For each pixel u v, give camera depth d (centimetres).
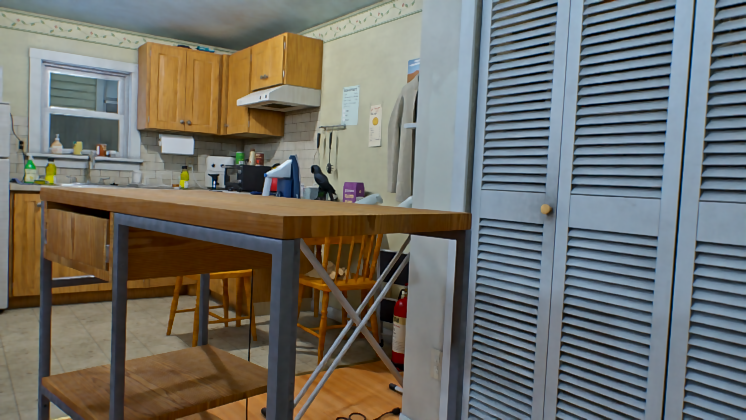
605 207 165.0
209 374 160.5
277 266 83.1
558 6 178.3
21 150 452.6
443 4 217.5
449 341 211.4
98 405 136.0
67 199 139.1
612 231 163.2
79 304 433.8
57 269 419.1
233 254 143.8
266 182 218.1
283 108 468.1
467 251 118.4
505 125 196.8
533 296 187.9
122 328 121.9
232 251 143.5
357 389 284.2
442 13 217.9
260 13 422.3
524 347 188.4
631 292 159.4
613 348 164.4
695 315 145.9
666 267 150.7
